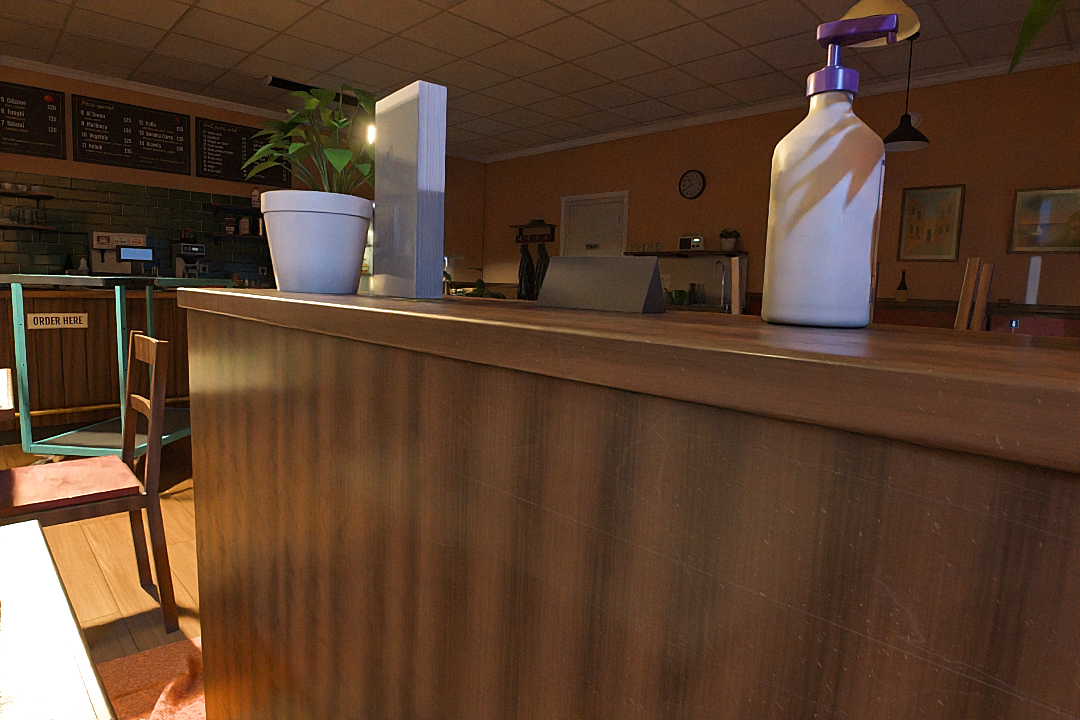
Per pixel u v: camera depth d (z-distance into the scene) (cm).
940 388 19.2
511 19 399.1
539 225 758.8
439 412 41.2
